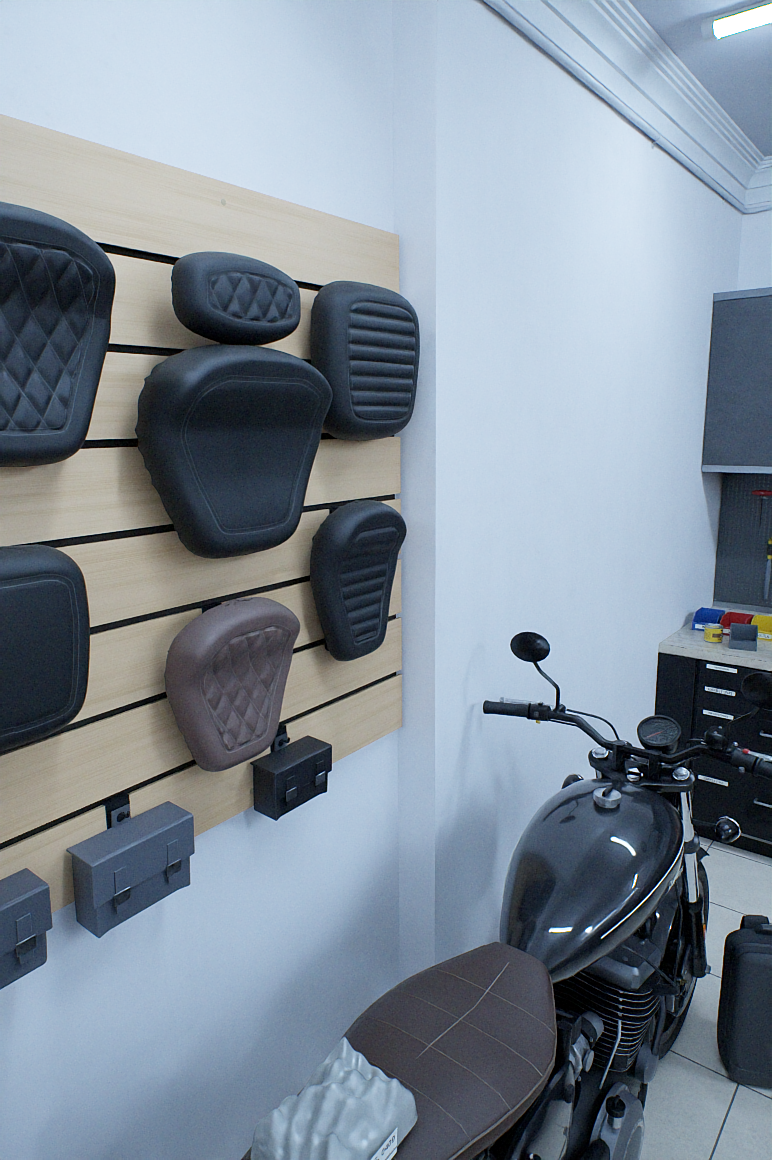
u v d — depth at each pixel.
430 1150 1.041
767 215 3.577
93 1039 1.378
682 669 3.296
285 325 1.366
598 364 2.511
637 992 1.618
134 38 1.228
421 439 1.840
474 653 2.074
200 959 1.563
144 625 1.338
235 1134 1.706
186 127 1.322
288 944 1.778
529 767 2.433
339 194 1.638
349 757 1.883
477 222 1.853
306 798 1.632
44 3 1.112
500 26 1.839
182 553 1.386
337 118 1.608
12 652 1.055
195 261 1.216
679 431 3.251
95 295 1.088
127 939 1.413
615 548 2.813
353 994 2.009
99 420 1.227
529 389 2.155
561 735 2.608
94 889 1.227
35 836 1.219
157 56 1.264
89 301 1.088
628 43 2.294
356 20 1.620
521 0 1.885
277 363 1.318
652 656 3.298
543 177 2.085
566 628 2.542
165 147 1.294
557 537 2.409
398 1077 1.145
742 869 3.184
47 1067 1.310
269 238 1.466
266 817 1.672
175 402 1.192
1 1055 1.240
